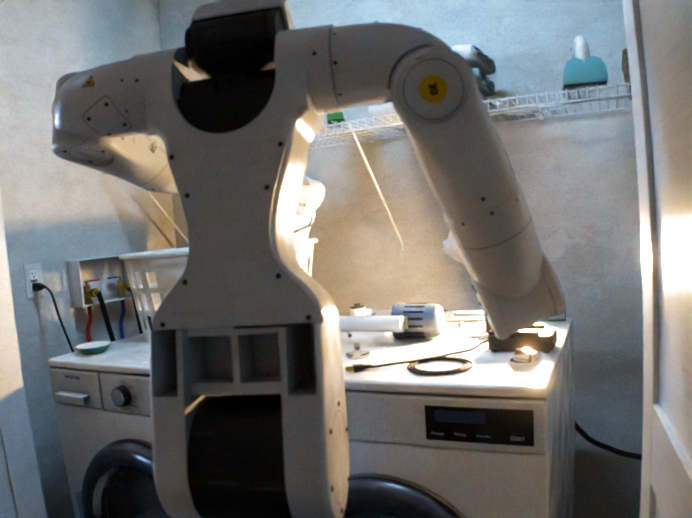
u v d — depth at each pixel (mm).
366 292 2144
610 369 1797
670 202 635
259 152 625
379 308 2128
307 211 1246
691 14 442
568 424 1452
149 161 809
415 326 1486
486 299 662
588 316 1812
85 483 1544
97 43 2119
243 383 621
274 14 663
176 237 2510
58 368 1603
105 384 1510
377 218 2093
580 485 1873
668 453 640
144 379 1442
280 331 602
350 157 2112
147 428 1467
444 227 1989
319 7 2099
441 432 1107
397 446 1160
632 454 1453
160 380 638
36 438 1831
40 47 1885
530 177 1845
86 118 679
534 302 655
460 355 1312
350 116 2094
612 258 1761
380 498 1138
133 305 2273
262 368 668
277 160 622
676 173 594
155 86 648
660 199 693
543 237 1849
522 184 1859
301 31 634
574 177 1785
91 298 2026
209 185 633
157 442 609
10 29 1775
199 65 663
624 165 1715
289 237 688
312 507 586
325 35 621
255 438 601
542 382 1043
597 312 1798
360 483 1171
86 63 2073
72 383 1574
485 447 1074
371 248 2116
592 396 1830
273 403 633
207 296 630
